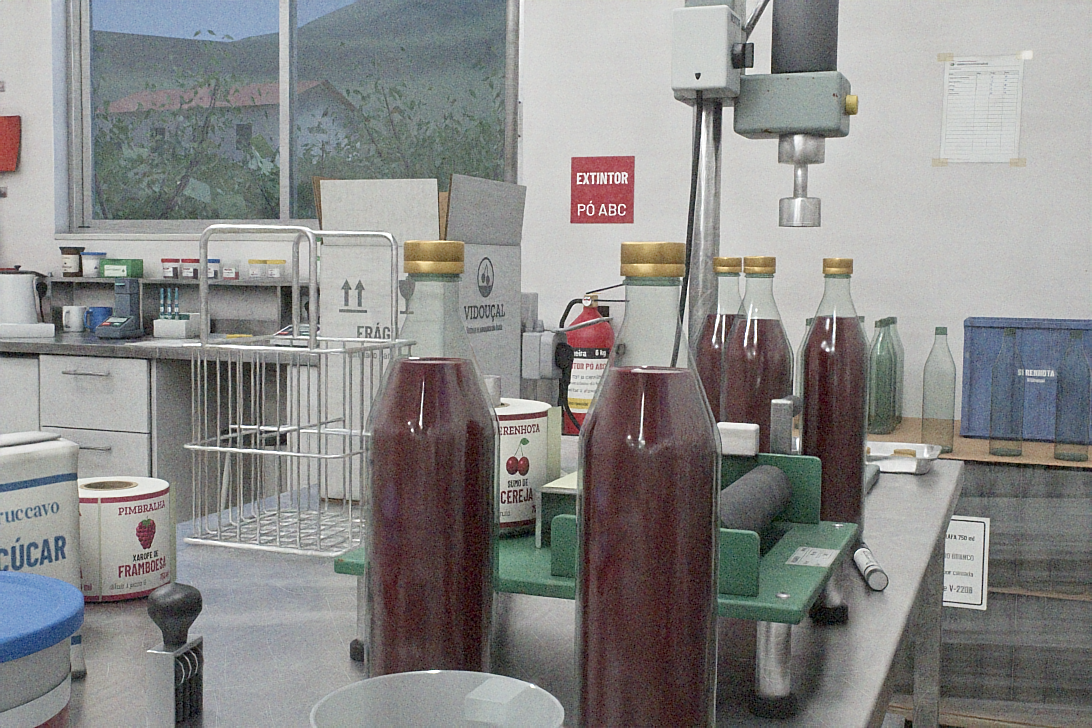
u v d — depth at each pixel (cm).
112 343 405.4
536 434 97.6
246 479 444.5
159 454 399.4
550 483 95.6
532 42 407.2
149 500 107.1
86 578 105.2
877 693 85.6
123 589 105.9
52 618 57.1
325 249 148.8
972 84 360.3
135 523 106.2
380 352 127.7
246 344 408.8
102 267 457.5
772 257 126.1
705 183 167.4
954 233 364.8
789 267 382.4
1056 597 283.2
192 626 99.0
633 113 396.7
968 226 363.3
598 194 402.1
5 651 54.0
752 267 126.0
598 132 401.2
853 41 371.5
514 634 97.9
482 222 152.3
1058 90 352.6
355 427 148.8
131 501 105.8
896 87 368.0
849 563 123.0
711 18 154.1
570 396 392.2
